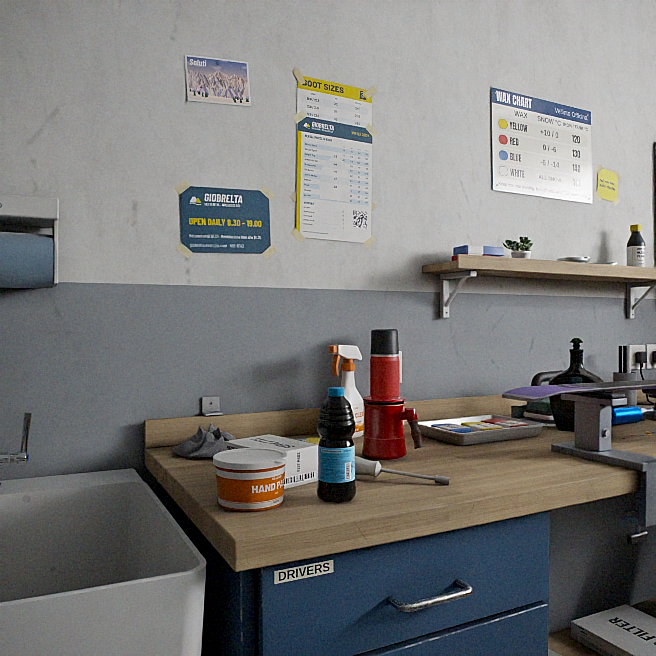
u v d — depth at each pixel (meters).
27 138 1.183
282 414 1.402
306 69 1.459
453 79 1.662
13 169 1.172
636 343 2.016
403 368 1.588
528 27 1.791
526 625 0.962
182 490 0.958
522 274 1.659
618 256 1.974
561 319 1.853
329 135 1.485
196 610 0.729
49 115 1.201
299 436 1.404
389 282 1.569
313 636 0.789
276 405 1.427
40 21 1.191
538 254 1.808
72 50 1.219
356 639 0.818
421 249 1.614
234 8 1.376
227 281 1.372
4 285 1.098
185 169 1.327
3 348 1.166
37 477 1.172
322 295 1.480
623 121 1.987
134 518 1.141
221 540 0.765
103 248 1.250
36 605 0.640
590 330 1.912
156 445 1.272
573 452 1.169
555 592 1.850
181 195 1.321
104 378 1.252
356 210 1.520
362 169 1.528
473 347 1.695
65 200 1.216
